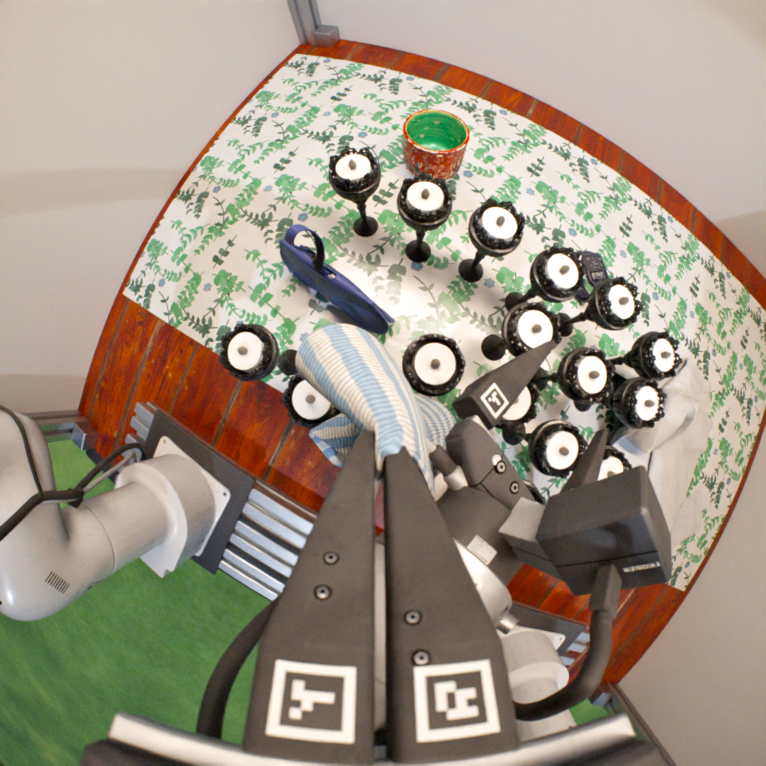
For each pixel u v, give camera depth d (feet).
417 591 0.195
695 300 1.204
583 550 0.284
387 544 0.247
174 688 4.512
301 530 1.276
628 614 1.237
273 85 1.403
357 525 0.247
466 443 0.518
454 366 0.885
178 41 0.813
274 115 1.400
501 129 1.297
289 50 1.374
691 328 1.210
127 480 1.040
